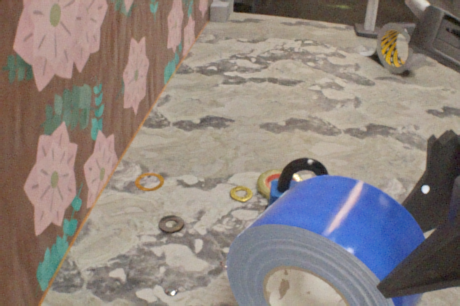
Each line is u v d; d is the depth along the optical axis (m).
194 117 0.611
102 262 0.391
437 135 0.605
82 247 0.404
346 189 0.286
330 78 0.738
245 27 0.926
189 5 0.756
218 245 0.419
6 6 0.251
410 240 0.267
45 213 0.347
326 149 0.562
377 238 0.254
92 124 0.427
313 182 0.306
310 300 0.326
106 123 0.463
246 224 0.445
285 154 0.548
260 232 0.280
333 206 0.271
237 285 0.321
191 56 0.784
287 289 0.321
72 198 0.398
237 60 0.778
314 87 0.705
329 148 0.564
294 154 0.549
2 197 0.279
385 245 0.253
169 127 0.587
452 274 0.216
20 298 0.306
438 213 0.293
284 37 0.888
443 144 0.290
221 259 0.405
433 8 0.214
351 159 0.546
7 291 0.287
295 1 3.851
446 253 0.216
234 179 0.503
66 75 0.357
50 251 0.359
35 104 0.313
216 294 0.371
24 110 0.298
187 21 0.759
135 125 0.561
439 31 0.216
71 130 0.382
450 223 0.204
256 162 0.532
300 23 0.972
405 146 0.577
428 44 0.217
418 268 0.224
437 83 0.758
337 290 0.261
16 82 0.282
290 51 0.826
